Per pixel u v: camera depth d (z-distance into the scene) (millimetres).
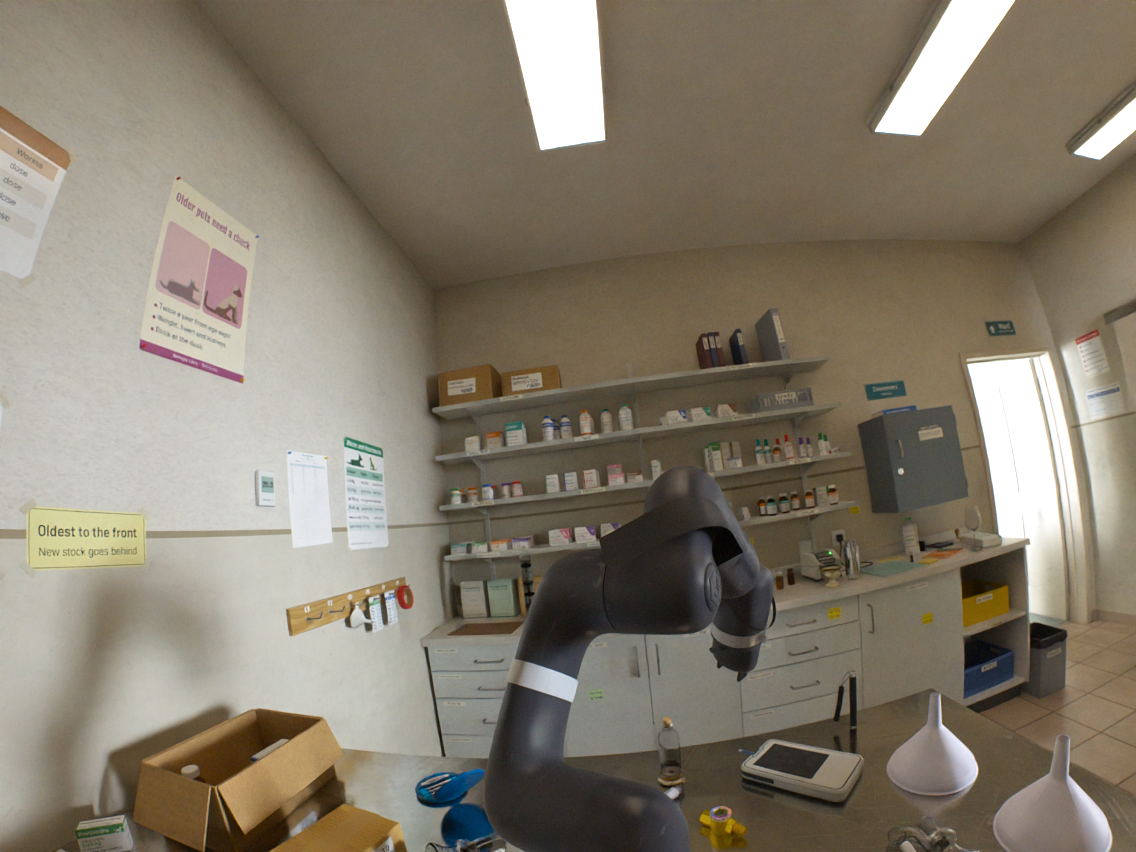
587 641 393
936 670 1608
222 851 426
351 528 1512
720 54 1214
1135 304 1431
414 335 2320
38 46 351
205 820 408
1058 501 2170
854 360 2354
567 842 241
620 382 2229
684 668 1767
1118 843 195
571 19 1023
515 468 2484
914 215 2143
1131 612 1573
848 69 1214
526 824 263
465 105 1374
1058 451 2167
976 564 1992
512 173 1786
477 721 1825
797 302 2441
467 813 609
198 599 800
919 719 625
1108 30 671
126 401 677
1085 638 1720
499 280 2666
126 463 667
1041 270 2156
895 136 1532
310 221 1388
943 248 2377
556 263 2600
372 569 1608
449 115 1408
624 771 710
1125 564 1658
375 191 1738
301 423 1301
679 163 1806
